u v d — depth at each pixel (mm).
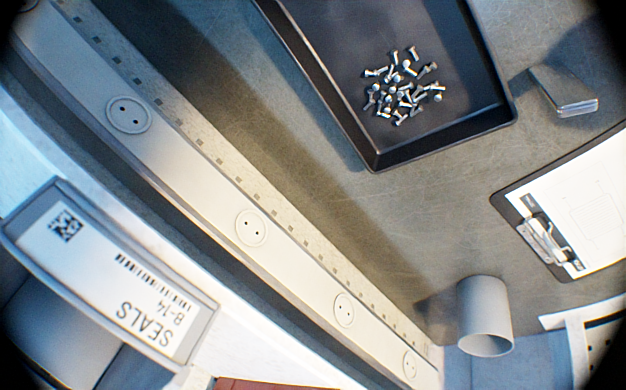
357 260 532
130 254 134
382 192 416
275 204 469
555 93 211
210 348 224
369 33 288
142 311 128
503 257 421
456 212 398
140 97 318
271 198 468
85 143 290
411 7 262
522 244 395
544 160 313
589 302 422
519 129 302
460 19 255
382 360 434
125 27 371
